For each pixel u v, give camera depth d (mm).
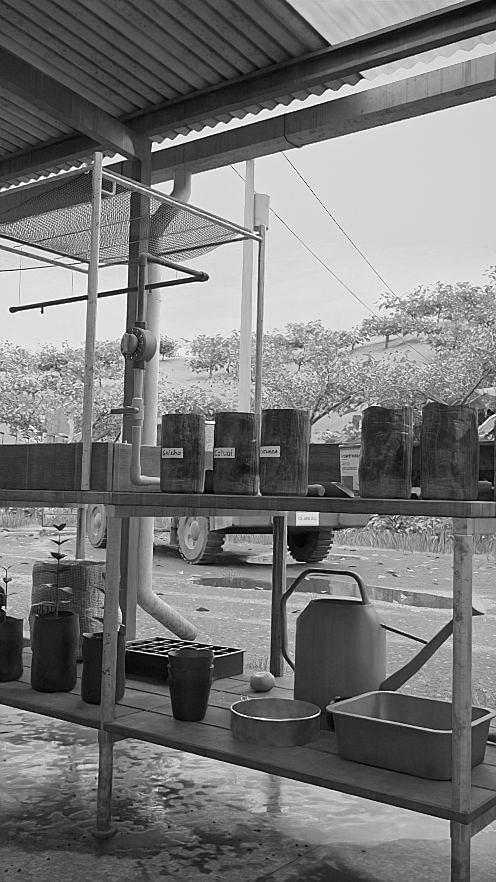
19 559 10030
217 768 2582
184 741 1921
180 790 2383
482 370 32077
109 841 2024
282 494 1903
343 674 2166
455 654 1560
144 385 3617
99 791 2062
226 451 2014
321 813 2236
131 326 3576
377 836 2094
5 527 18372
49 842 2010
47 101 3224
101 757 2066
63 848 1979
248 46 3124
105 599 2094
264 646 4713
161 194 2479
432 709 1934
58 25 3107
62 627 2359
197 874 1861
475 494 1699
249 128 3567
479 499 1994
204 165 3760
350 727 1796
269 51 3128
